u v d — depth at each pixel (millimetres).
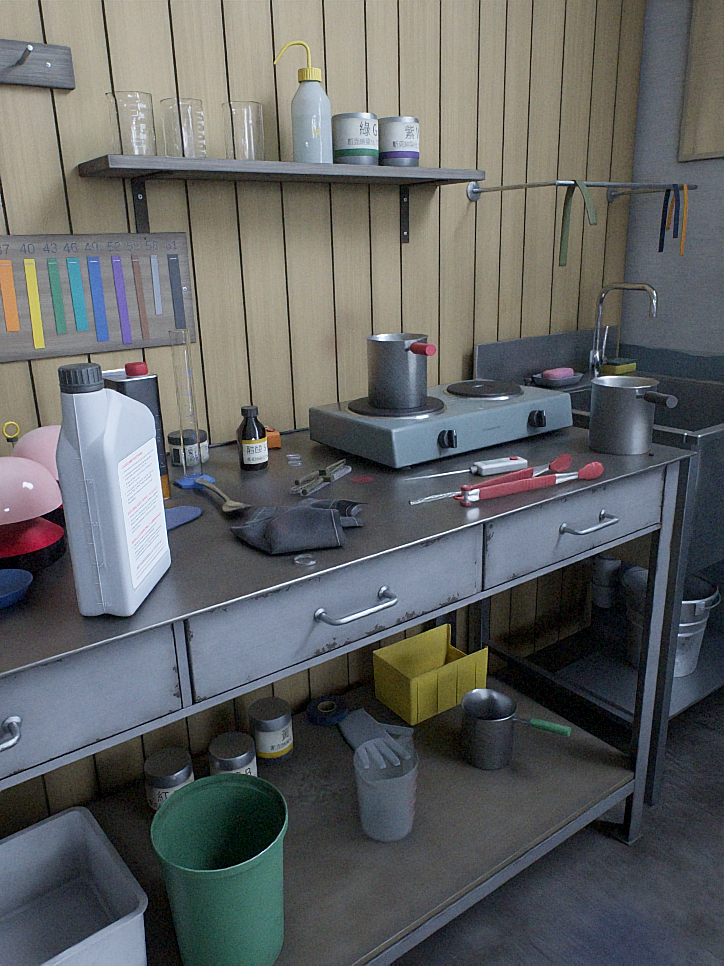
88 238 1279
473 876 1293
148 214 1334
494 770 1550
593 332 2075
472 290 1831
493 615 2173
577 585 2388
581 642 2384
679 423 2010
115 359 1360
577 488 1164
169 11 1282
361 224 1600
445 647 1909
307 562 922
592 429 1364
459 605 1087
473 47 1664
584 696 1791
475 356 1836
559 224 1956
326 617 914
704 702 2059
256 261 1478
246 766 1459
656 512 1336
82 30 1206
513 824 1405
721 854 1552
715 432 1439
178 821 1165
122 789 1578
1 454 1283
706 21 1830
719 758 1837
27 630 776
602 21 1877
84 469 742
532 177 1861
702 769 1801
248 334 1504
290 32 1410
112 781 1560
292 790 1511
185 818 1177
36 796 1468
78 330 1303
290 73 1428
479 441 1364
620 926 1397
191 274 1406
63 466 743
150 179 1322
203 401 1481
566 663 2268
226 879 1033
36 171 1214
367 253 1626
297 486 1194
